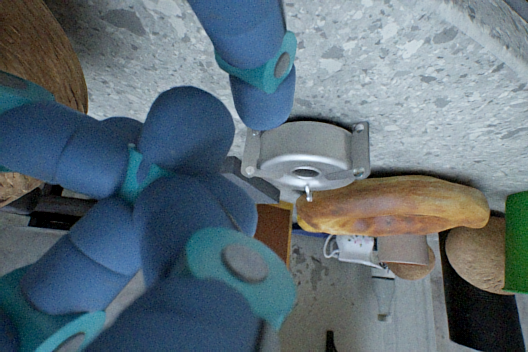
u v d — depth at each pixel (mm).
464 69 125
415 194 233
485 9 115
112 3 111
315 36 116
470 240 351
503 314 395
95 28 125
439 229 339
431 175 257
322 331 671
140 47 134
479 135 179
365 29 110
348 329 707
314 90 152
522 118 156
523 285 244
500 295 404
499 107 148
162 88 166
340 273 742
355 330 716
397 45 116
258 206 400
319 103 163
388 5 99
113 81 164
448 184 238
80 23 123
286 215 429
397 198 236
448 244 388
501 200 308
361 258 515
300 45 121
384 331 759
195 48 130
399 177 246
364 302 754
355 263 775
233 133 51
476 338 399
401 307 812
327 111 171
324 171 197
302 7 103
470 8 107
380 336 748
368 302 760
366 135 172
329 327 683
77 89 99
